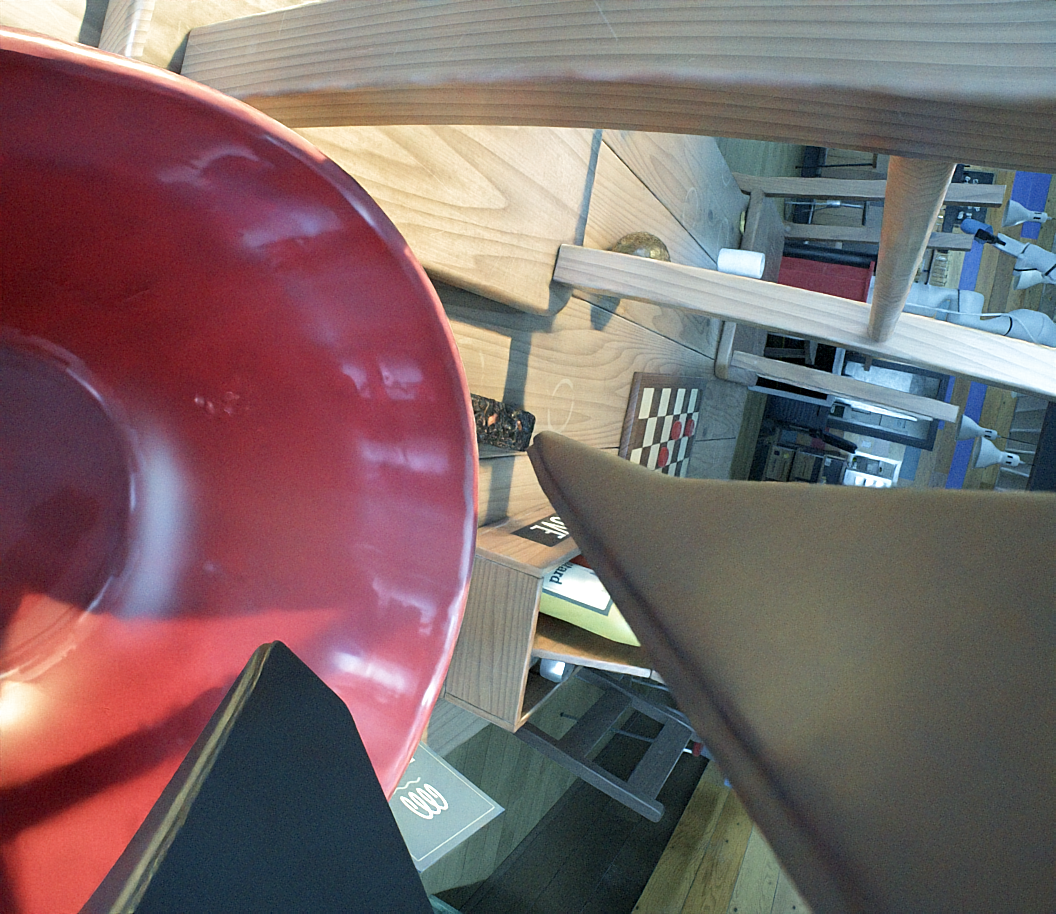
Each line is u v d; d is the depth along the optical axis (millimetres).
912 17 103
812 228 1458
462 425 243
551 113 163
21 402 221
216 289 216
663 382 925
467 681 557
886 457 8674
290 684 62
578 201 535
